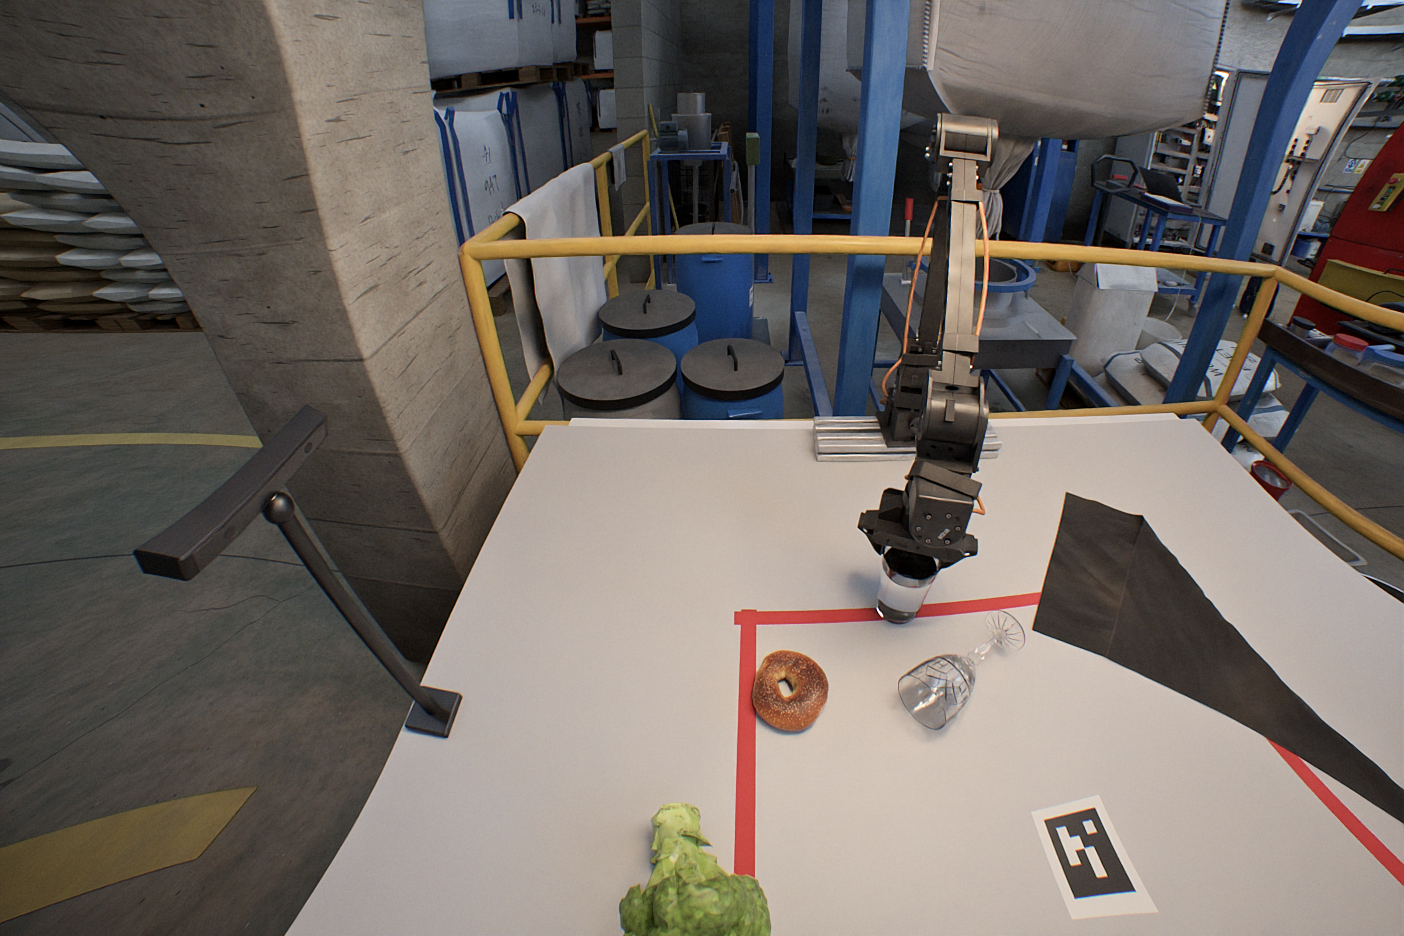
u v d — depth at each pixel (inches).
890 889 14.99
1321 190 234.26
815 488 35.93
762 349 66.55
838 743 20.73
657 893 11.74
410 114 32.84
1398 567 58.29
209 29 19.45
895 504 24.64
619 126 130.23
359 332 29.01
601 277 86.51
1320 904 14.74
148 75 20.24
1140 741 19.01
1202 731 18.95
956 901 14.51
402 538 38.21
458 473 41.59
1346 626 23.03
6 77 20.31
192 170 22.56
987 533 32.07
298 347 28.92
